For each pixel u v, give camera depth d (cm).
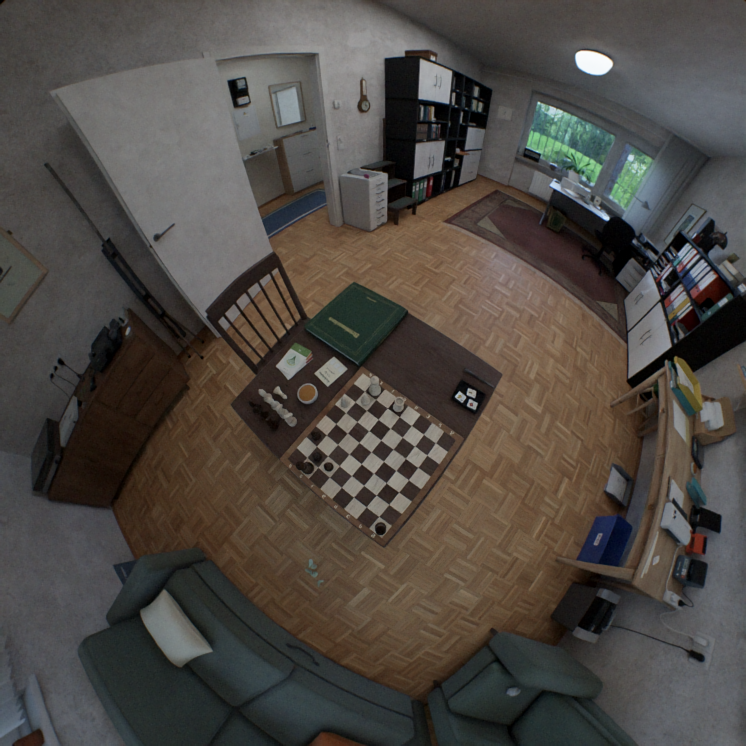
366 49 65.1
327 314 89.2
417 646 83.0
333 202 208.0
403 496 64.0
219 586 84.1
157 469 129.3
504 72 116.2
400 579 106.3
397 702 49.3
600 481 118.9
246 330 178.3
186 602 59.5
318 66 66.8
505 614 87.7
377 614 95.9
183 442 139.6
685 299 74.5
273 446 71.7
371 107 131.6
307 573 107.7
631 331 165.7
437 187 266.3
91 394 75.9
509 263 211.4
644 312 143.2
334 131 136.2
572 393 150.1
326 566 110.1
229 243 139.2
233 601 80.5
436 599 99.0
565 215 231.4
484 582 101.2
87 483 76.6
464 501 124.8
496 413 146.4
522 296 190.8
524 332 173.3
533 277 203.9
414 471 67.0
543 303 188.3
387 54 76.0
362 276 198.6
